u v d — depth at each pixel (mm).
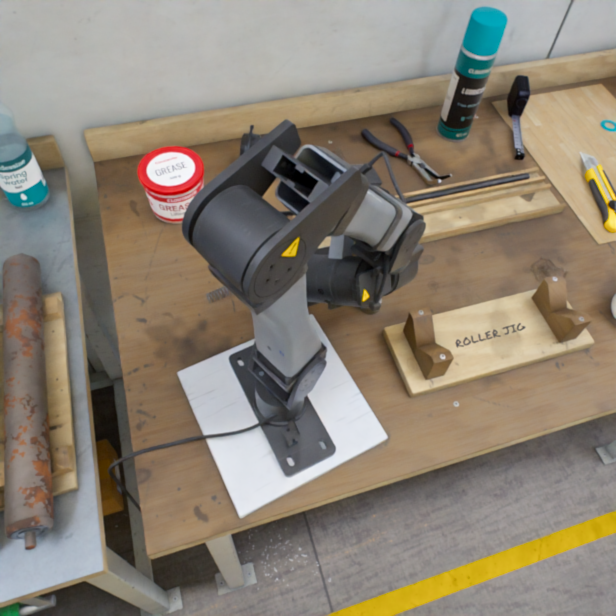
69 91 906
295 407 699
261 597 1393
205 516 676
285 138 436
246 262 387
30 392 692
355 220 479
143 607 1219
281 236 386
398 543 1479
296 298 484
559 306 823
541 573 1455
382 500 1538
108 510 1455
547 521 1529
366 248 564
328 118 1084
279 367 608
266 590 1402
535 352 806
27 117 920
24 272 790
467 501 1548
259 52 952
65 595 1375
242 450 714
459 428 755
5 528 615
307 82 1031
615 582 1452
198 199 408
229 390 759
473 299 875
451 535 1496
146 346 801
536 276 907
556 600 1421
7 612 699
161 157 899
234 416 739
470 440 746
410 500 1542
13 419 669
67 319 819
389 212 529
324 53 992
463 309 842
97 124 970
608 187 1006
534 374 806
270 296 429
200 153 1030
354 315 848
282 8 901
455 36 1047
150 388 765
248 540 1465
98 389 1680
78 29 832
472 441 745
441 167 1041
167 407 751
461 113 1027
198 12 865
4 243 891
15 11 786
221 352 801
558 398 787
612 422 1702
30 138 943
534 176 1026
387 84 1077
